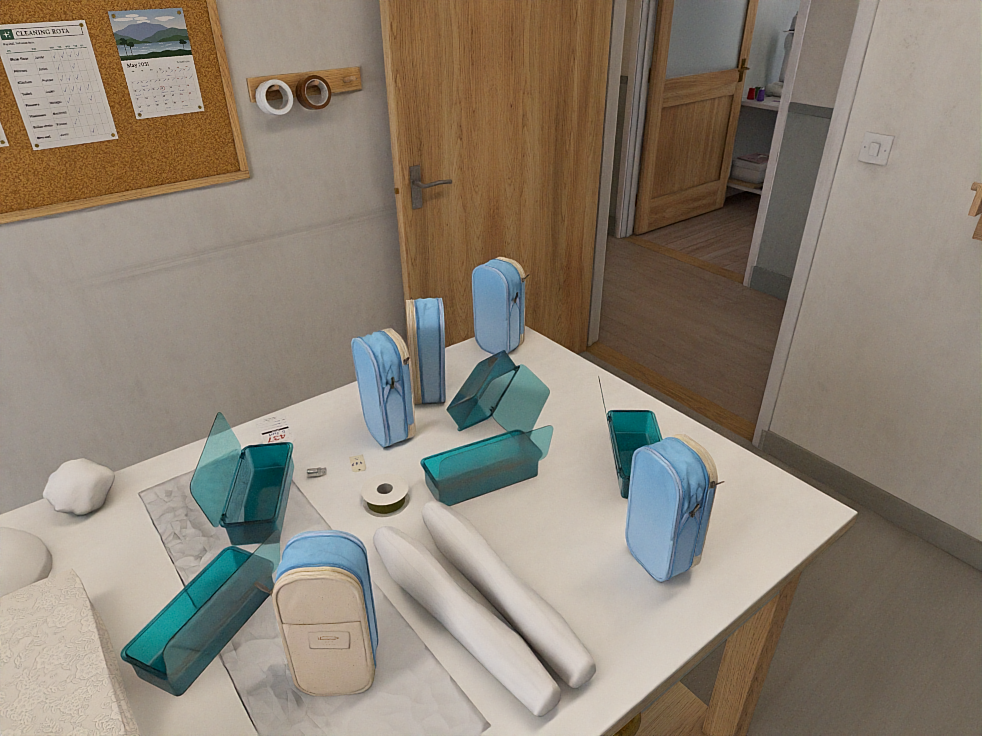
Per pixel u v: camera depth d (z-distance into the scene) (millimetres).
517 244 2802
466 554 998
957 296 1978
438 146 2372
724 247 4596
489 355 1588
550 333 3169
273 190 2241
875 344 2220
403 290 2585
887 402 2253
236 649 915
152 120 1926
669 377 3192
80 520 1130
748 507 1147
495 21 2305
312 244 2409
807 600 2086
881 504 2378
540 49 2468
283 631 785
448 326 2753
